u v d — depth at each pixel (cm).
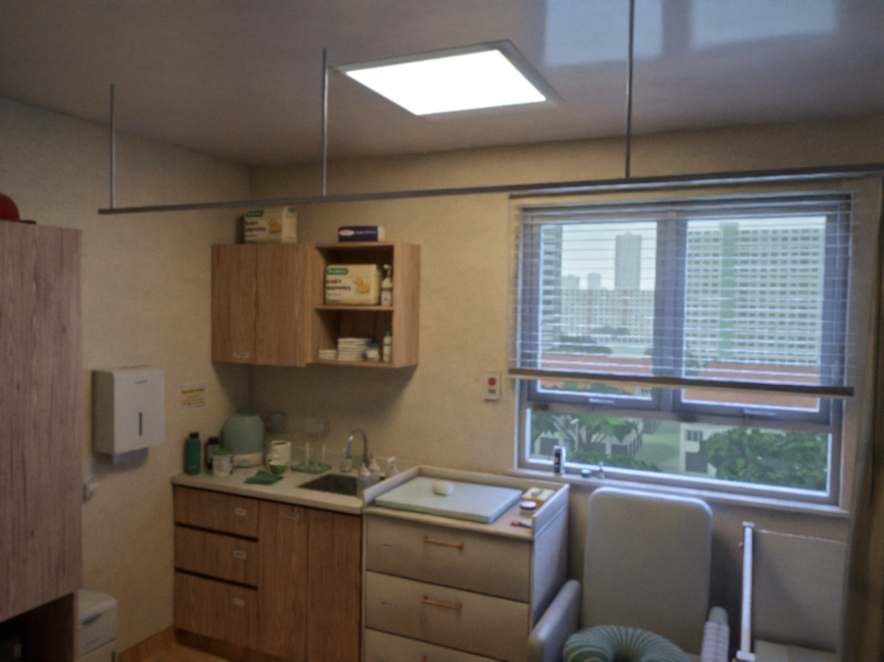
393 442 367.5
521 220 337.0
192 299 364.2
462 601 287.1
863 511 154.1
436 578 291.9
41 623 257.0
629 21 169.6
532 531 272.5
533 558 273.6
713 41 200.9
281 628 329.3
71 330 242.3
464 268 347.7
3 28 200.7
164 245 345.8
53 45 213.5
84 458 307.9
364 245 342.2
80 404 246.4
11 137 273.3
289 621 327.2
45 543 235.8
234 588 340.9
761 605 284.2
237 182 392.9
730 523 298.4
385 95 257.3
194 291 365.3
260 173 400.1
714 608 279.0
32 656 259.7
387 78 237.8
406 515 296.3
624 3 176.9
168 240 348.1
